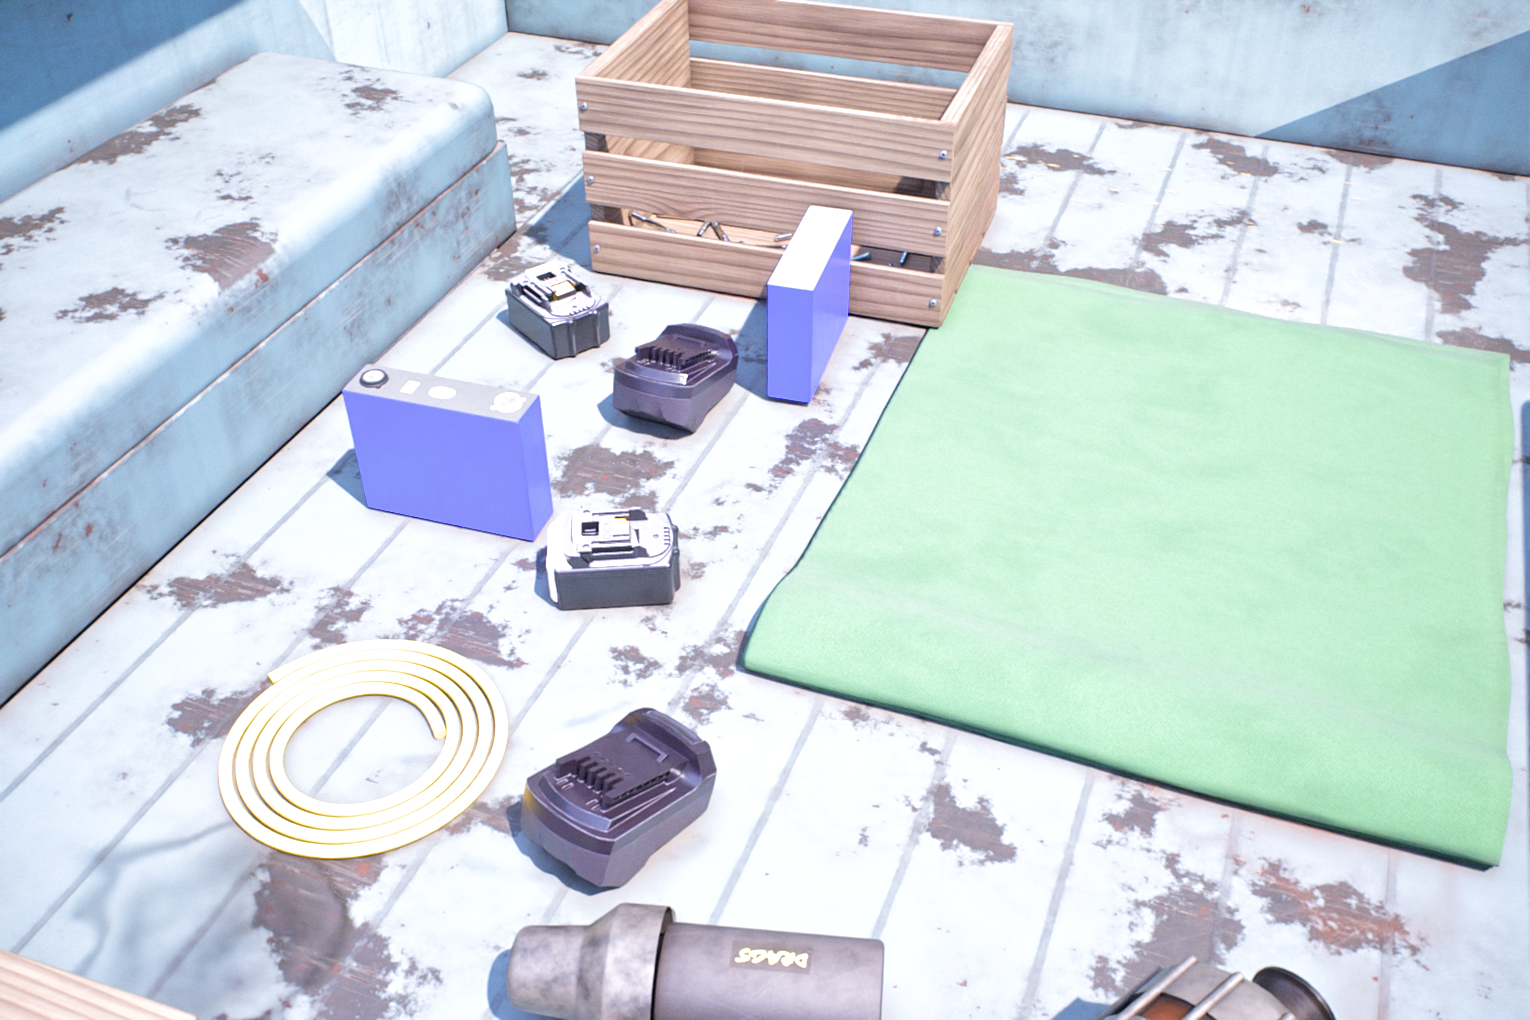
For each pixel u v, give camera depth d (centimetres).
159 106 168.6
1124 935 102.5
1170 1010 84.3
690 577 132.4
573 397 154.9
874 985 90.6
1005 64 171.0
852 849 108.5
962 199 161.7
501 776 114.3
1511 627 126.5
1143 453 145.8
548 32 233.6
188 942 102.6
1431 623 126.0
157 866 107.8
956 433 148.6
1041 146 201.7
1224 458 145.1
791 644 121.5
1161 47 200.5
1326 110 197.5
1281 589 130.0
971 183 165.1
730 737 117.3
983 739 116.9
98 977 100.5
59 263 138.1
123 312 131.1
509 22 235.1
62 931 103.4
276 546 136.2
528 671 123.2
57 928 103.6
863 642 120.4
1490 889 105.3
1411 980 99.6
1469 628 125.5
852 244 179.1
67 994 79.1
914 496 140.6
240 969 100.9
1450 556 132.9
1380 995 98.7
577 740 117.1
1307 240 180.4
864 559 133.3
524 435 129.5
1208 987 84.8
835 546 134.9
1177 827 109.9
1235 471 143.4
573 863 103.1
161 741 117.4
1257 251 178.3
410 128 161.5
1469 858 105.9
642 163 164.0
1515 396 153.8
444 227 167.9
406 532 137.6
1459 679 120.6
